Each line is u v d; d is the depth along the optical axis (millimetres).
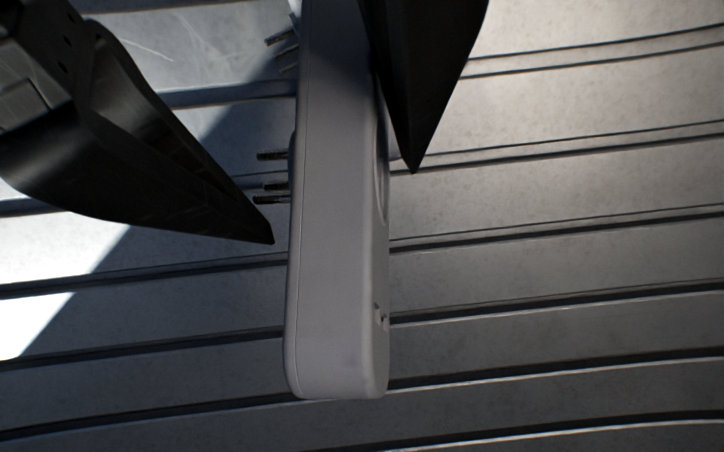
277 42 266
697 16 274
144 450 345
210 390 333
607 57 289
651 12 272
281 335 327
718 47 280
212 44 265
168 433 342
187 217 130
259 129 280
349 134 138
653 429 362
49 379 324
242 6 260
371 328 123
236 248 302
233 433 345
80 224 292
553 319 329
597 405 353
